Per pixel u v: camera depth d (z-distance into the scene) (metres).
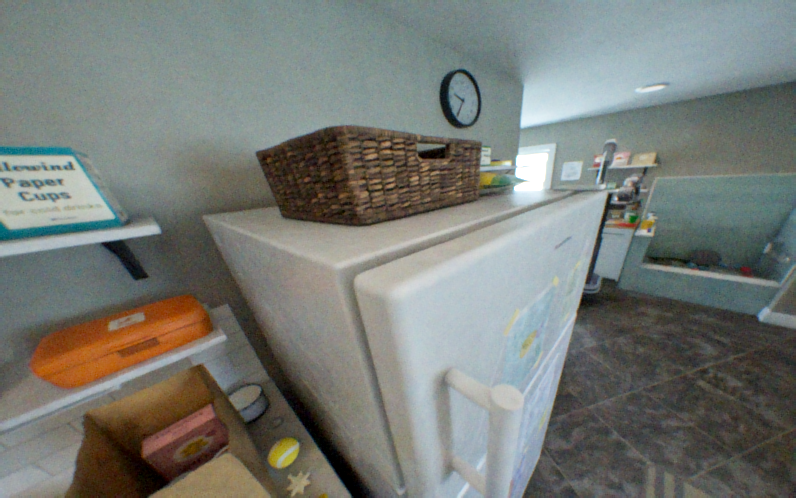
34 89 0.430
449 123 1.210
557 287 0.452
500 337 0.288
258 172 0.697
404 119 1.011
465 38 1.017
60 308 0.511
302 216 0.399
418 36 0.958
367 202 0.309
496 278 0.234
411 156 0.346
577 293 0.665
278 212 0.551
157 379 0.646
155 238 0.584
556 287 0.445
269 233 0.314
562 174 3.278
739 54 1.366
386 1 0.773
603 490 1.070
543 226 0.300
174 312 0.498
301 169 0.334
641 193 2.834
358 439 0.394
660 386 1.543
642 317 2.235
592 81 1.649
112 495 0.418
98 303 0.546
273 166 0.391
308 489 0.550
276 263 0.286
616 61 1.349
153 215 0.572
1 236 0.345
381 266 0.179
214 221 0.491
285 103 0.701
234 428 0.485
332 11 0.726
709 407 1.394
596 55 1.258
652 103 2.404
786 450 1.169
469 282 0.196
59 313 0.511
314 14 0.696
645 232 2.487
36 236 0.364
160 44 0.516
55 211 0.368
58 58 0.439
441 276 0.168
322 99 0.768
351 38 0.783
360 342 0.216
